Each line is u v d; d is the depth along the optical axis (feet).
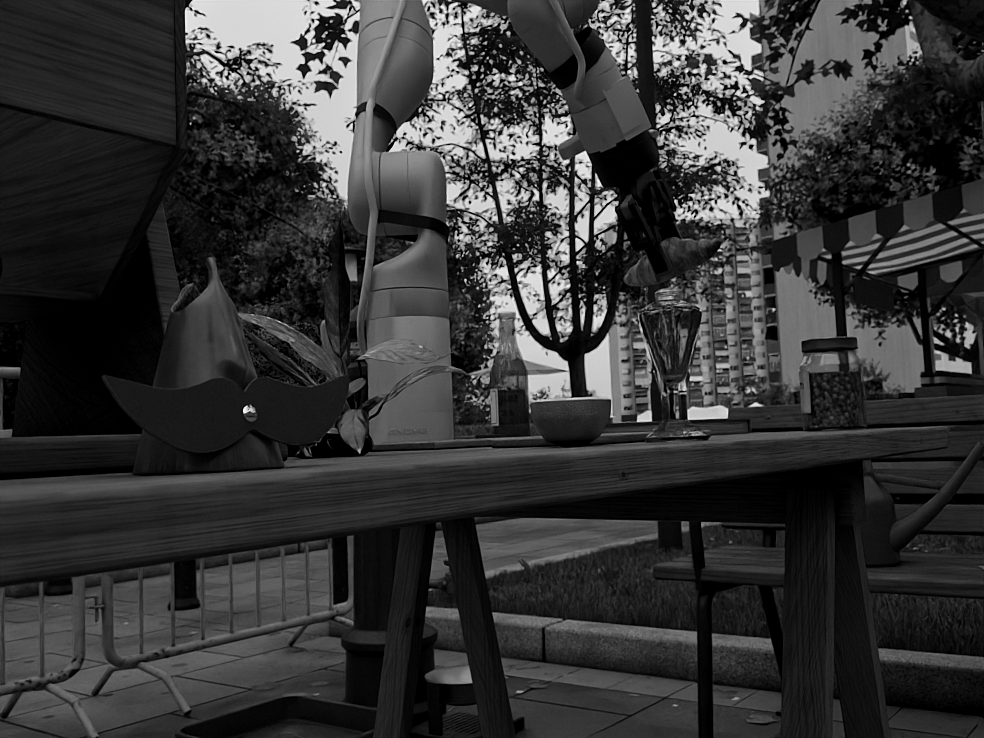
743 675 9.586
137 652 12.460
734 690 9.491
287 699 8.867
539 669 10.625
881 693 3.638
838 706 8.814
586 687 9.833
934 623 10.251
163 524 1.082
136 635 13.607
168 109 1.810
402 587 4.332
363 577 8.799
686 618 10.909
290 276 66.854
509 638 11.231
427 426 3.426
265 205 90.420
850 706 3.674
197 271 46.949
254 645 12.584
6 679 11.222
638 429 3.994
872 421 8.201
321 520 1.264
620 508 3.893
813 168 101.069
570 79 3.643
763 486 3.553
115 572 19.153
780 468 2.528
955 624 10.221
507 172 71.300
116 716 9.484
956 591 6.350
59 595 17.706
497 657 4.691
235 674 11.033
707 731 7.246
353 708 8.470
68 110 1.652
